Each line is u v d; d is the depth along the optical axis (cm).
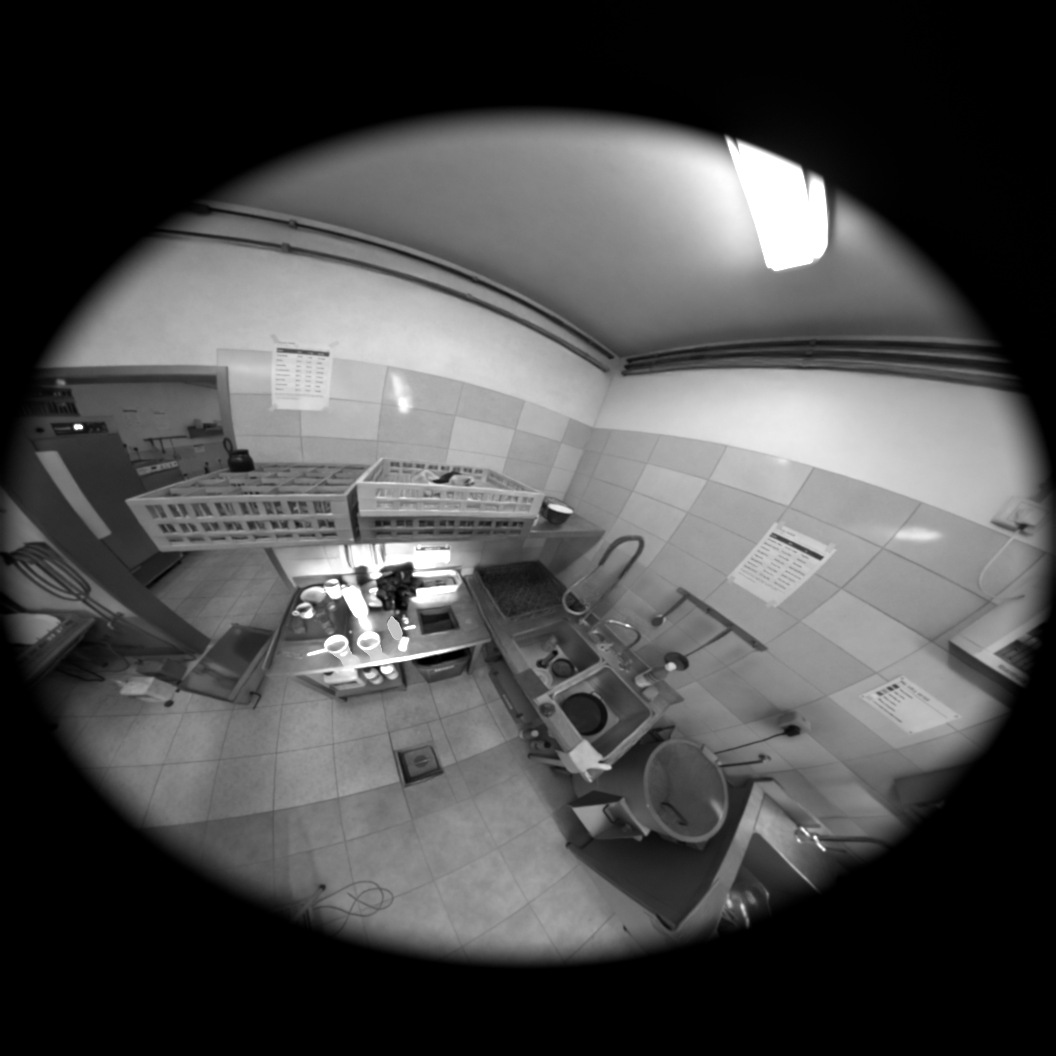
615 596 103.1
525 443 97.9
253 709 53.2
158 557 73.3
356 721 76.1
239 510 24.8
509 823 41.8
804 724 24.2
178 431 95.2
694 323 39.7
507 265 31.6
